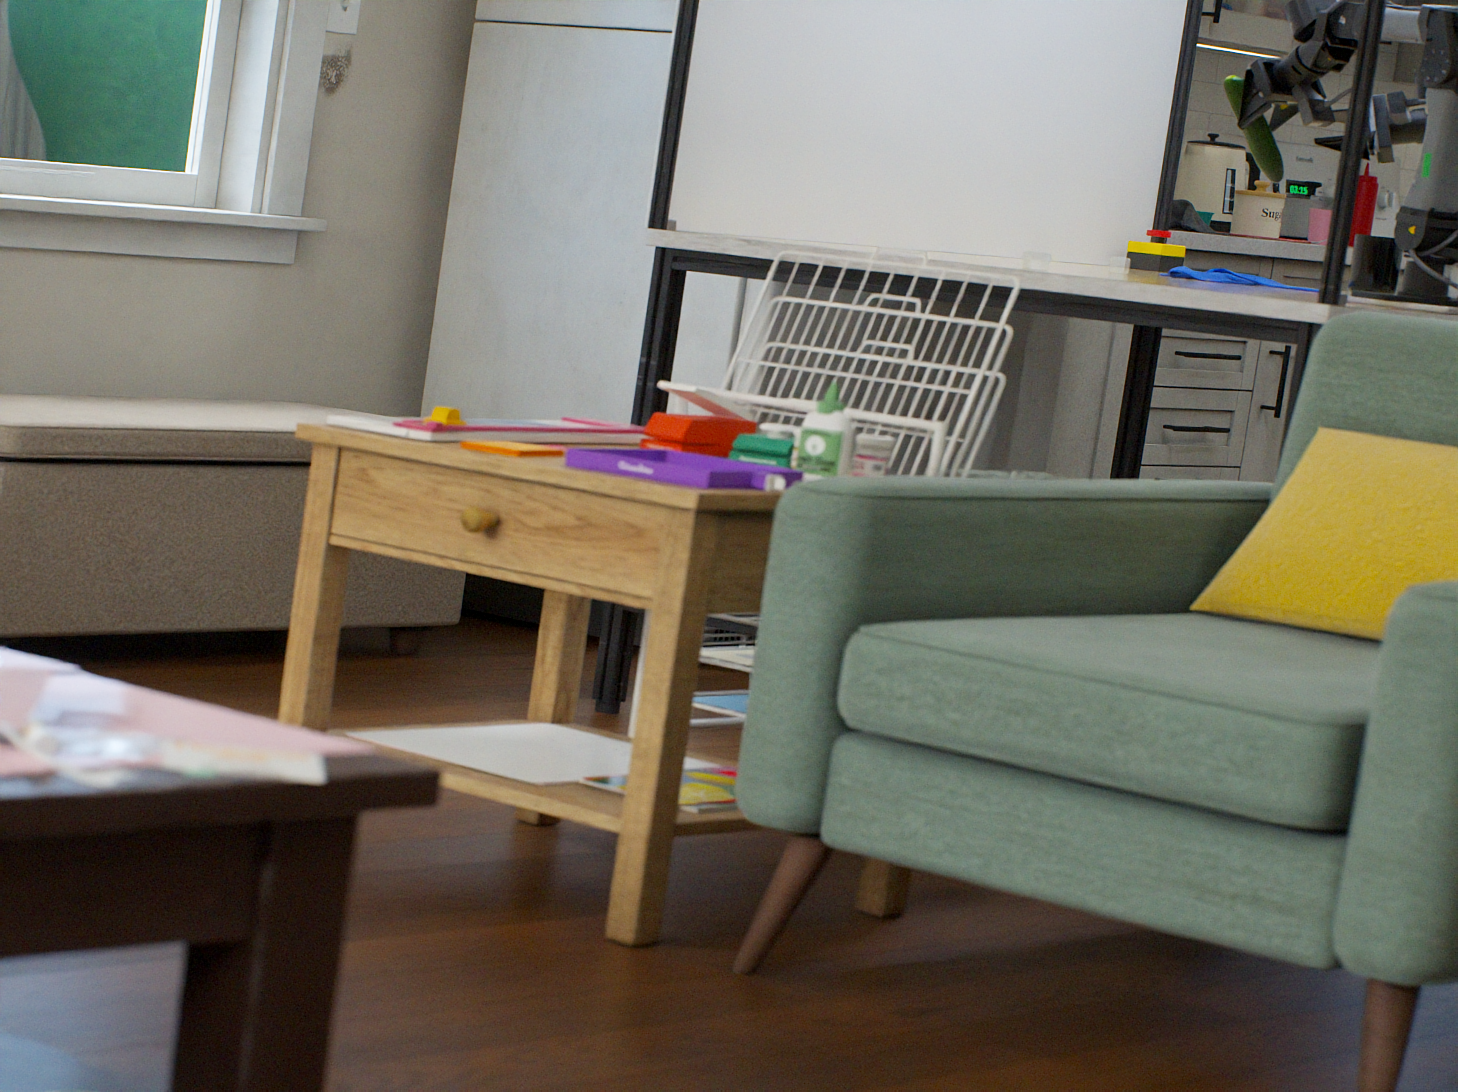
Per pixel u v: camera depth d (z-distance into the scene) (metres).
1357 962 3.184
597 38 6.049
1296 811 3.213
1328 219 7.451
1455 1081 3.506
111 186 5.967
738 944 3.828
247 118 6.077
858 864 4.351
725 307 5.868
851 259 4.311
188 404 5.700
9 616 5.154
